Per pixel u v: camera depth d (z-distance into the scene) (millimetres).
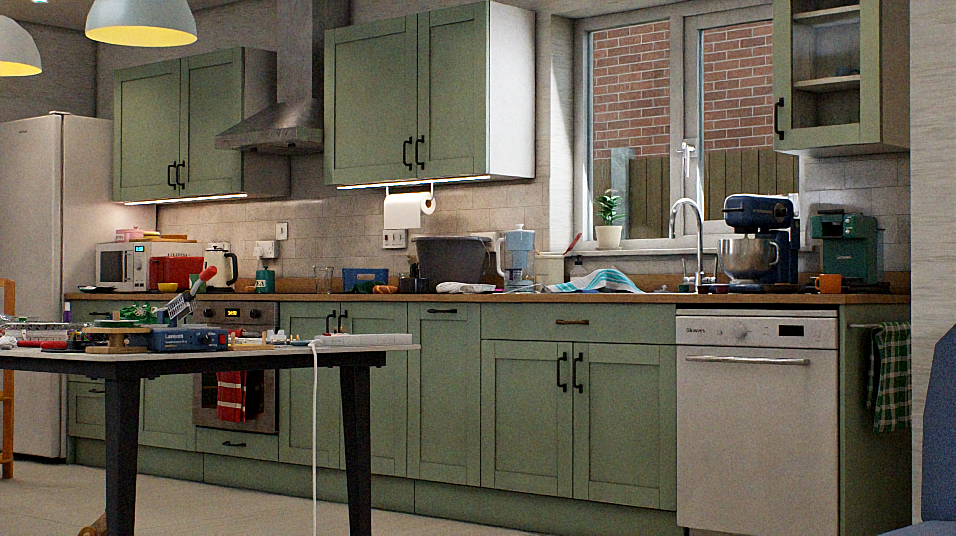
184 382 6574
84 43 8092
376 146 6102
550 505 5132
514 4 6001
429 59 5888
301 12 6563
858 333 4381
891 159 4826
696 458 4644
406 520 5442
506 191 6003
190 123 7008
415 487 5597
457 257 5764
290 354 3451
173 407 6629
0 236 7541
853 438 4345
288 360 3446
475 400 5329
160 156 7174
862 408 4395
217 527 5268
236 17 7281
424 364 5524
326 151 6310
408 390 5571
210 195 6954
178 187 7054
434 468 5467
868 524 4416
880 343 4342
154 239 7080
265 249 7026
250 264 7156
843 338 4311
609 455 4909
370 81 6135
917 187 2789
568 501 5076
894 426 4407
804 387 4382
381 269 6135
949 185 2745
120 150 7404
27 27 7815
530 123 5879
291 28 6609
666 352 4748
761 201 4761
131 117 7353
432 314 5490
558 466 5053
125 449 3117
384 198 6506
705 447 4621
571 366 5021
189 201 7401
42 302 7244
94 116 8136
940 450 2636
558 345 5063
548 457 5094
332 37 6297
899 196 4804
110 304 6985
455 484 5453
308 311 5983
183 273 6919
